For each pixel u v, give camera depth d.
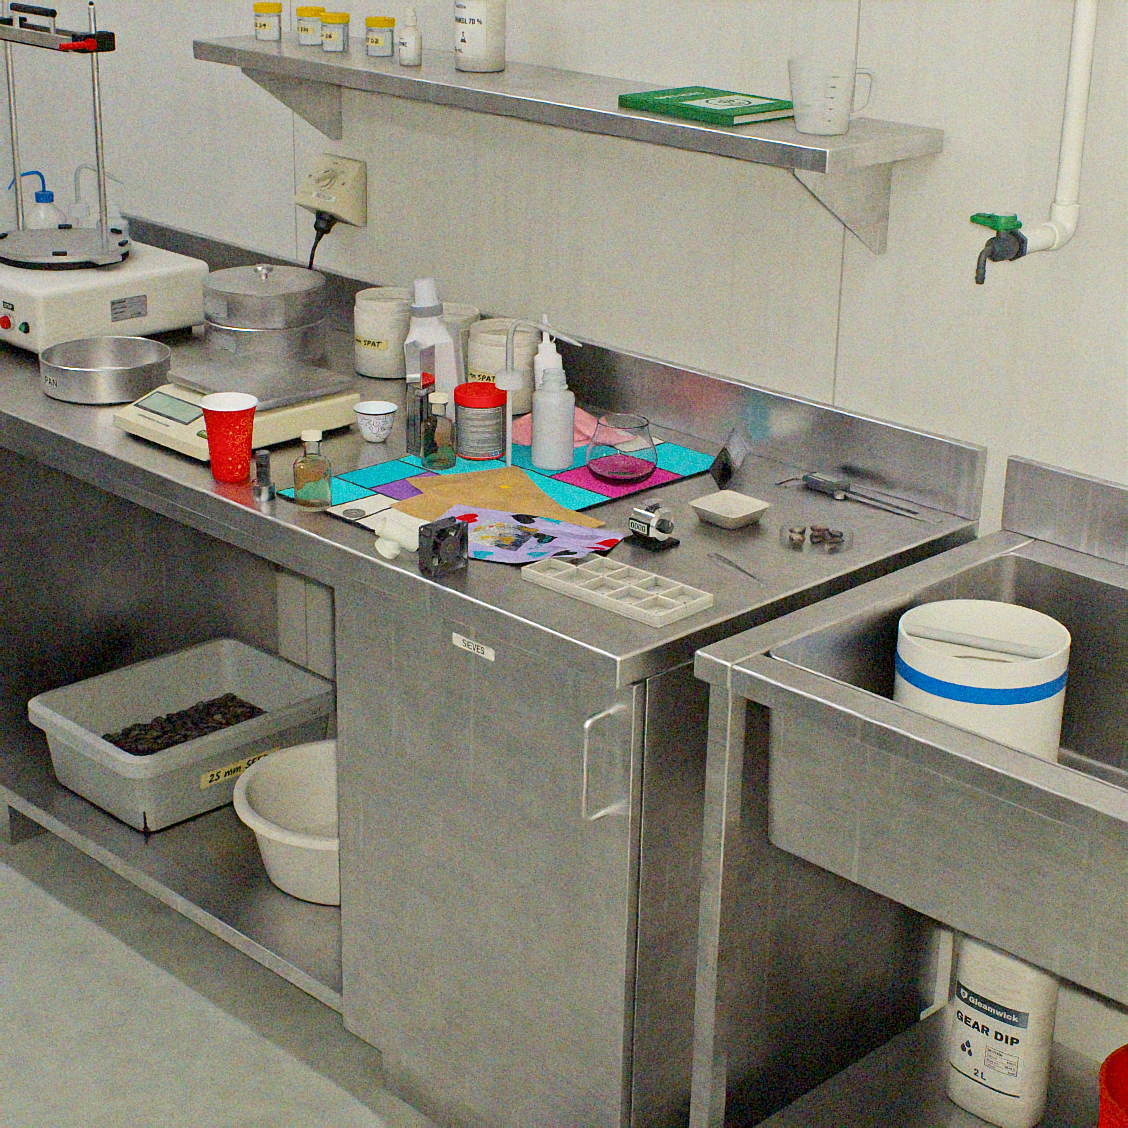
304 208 3.639
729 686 2.383
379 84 3.138
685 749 2.515
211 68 3.815
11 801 3.581
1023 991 2.671
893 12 2.757
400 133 3.495
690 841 2.571
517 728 2.583
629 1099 2.627
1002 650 2.509
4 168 4.395
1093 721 2.687
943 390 2.844
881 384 2.915
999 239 2.438
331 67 3.207
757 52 2.930
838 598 2.564
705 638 2.485
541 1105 2.730
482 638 2.590
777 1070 2.850
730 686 2.384
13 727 3.702
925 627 2.549
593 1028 2.617
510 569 2.633
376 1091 3.102
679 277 3.133
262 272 3.483
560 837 2.575
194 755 3.418
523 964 2.686
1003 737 2.458
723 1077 2.602
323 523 2.776
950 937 3.065
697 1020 2.574
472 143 3.379
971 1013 2.733
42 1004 3.299
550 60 3.214
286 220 3.766
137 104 4.004
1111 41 2.547
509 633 2.504
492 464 3.009
